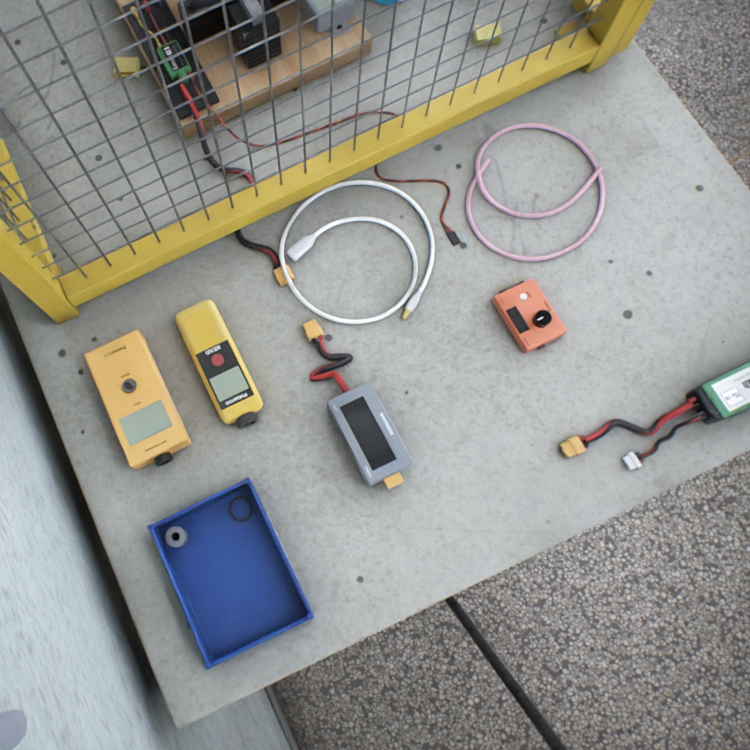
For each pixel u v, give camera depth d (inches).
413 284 28.10
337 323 28.19
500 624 55.46
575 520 25.42
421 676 55.10
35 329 29.46
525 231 28.37
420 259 28.52
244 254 29.36
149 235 28.08
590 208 28.33
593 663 54.11
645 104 29.23
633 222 28.01
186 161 30.75
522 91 28.73
